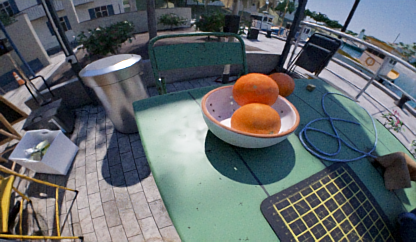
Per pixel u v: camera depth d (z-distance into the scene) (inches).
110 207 33.36
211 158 9.91
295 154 10.47
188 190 8.58
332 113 14.20
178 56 22.21
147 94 41.23
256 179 9.17
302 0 37.42
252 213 7.95
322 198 8.41
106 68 26.11
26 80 28.68
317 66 58.23
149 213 33.53
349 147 11.34
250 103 9.17
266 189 8.82
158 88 24.45
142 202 34.97
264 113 7.87
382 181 9.37
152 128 11.24
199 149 10.28
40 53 96.54
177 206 7.99
